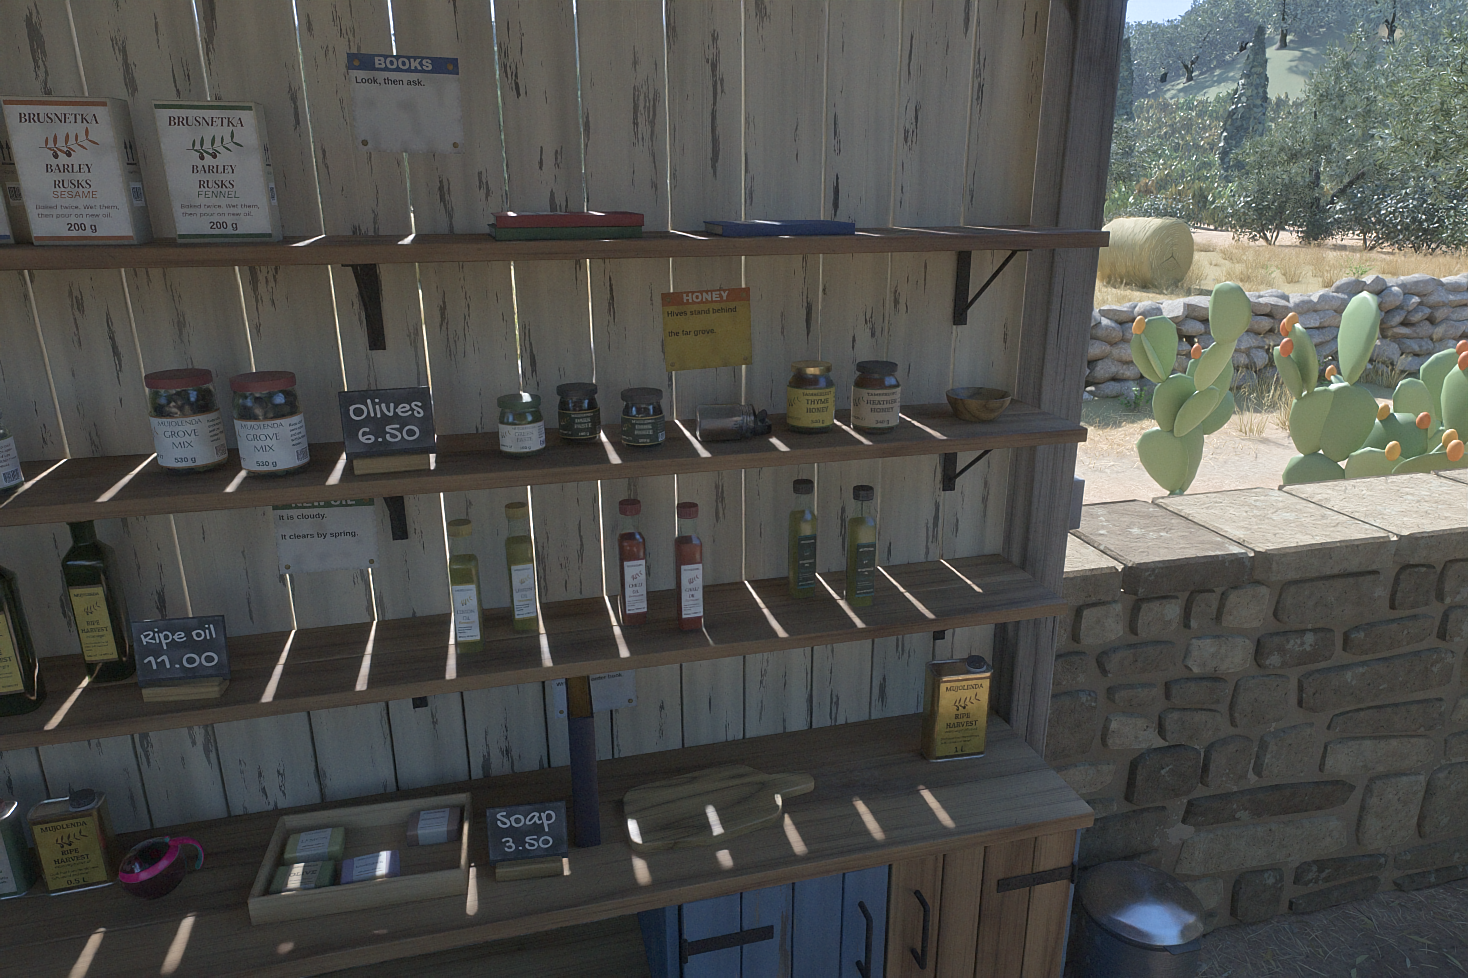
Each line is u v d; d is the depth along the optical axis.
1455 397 3.913
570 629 1.572
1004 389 1.787
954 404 1.612
